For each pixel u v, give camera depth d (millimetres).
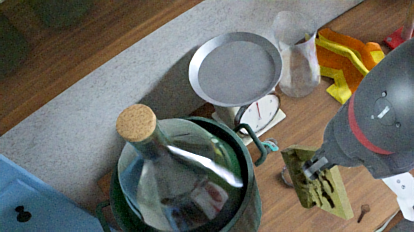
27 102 451
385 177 444
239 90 803
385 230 1555
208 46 830
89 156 879
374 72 331
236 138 738
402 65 296
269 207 916
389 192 925
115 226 1180
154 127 523
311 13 1026
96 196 1007
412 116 306
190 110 1009
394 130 331
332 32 996
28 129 705
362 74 973
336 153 474
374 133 355
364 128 364
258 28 936
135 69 780
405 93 298
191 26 792
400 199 469
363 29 1074
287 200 921
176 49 815
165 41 777
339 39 993
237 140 736
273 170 944
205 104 1002
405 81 295
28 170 779
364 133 370
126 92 812
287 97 1005
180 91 927
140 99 856
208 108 998
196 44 843
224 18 837
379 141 362
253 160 952
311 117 987
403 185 467
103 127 842
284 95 1007
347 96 984
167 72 849
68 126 770
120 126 515
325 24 1081
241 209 696
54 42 477
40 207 769
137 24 482
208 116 991
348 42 991
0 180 661
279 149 960
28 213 721
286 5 936
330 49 996
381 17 1088
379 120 335
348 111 397
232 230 707
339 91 1002
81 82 712
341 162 489
